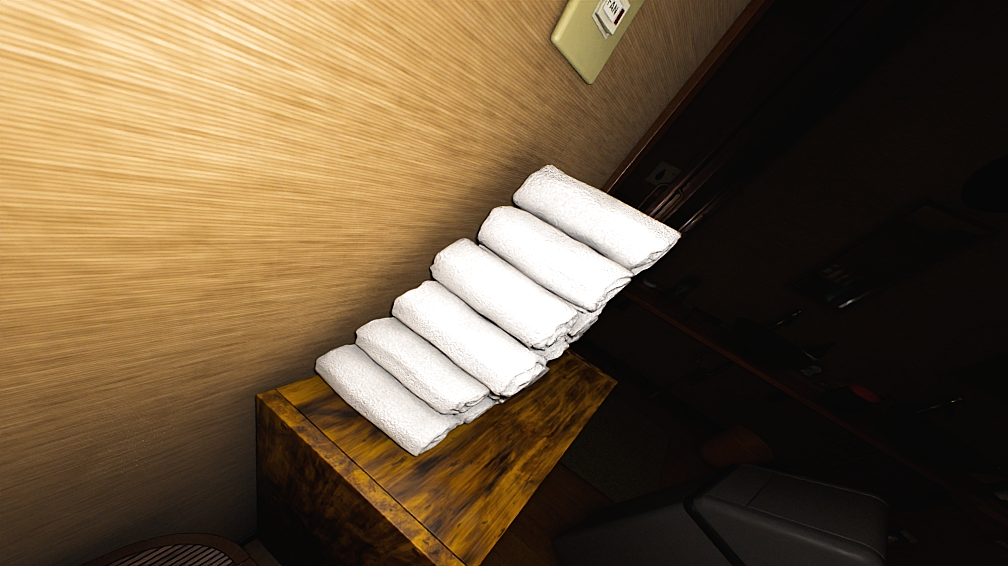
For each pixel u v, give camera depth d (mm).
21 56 89
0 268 121
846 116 1331
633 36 241
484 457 326
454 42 161
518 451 351
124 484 279
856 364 1658
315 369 305
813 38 747
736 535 672
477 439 341
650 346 2168
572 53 208
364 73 147
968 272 1343
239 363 250
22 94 94
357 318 307
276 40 119
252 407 313
